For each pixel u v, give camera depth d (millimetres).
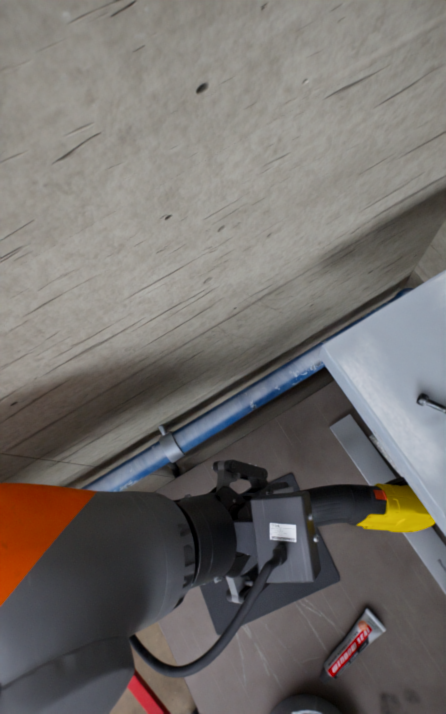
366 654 642
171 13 165
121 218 242
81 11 149
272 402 981
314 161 293
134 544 315
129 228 252
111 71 171
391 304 338
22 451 448
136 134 201
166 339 405
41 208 208
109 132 193
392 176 370
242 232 319
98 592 272
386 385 320
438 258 597
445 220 543
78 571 268
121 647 270
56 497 307
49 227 220
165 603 329
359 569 676
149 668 1453
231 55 193
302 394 1114
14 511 279
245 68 202
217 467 460
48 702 229
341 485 507
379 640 645
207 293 371
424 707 616
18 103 163
